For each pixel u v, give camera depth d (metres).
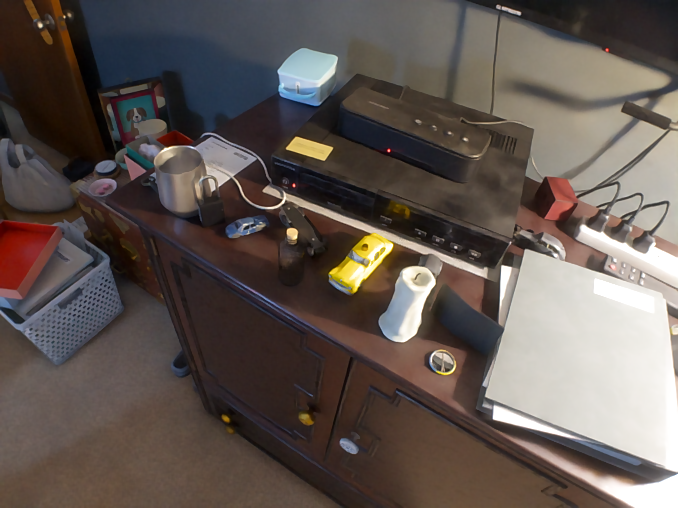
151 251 0.848
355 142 0.793
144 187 0.768
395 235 0.746
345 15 1.101
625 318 0.617
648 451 0.475
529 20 0.813
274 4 1.192
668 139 0.865
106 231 1.573
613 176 0.929
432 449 0.718
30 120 2.329
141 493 1.291
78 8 1.678
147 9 1.471
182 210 0.692
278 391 0.949
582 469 0.501
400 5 1.009
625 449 0.479
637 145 0.909
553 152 1.029
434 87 1.096
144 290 1.819
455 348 0.605
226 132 0.910
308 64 0.990
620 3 0.705
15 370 1.507
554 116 0.975
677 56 0.706
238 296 0.743
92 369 1.552
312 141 0.781
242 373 1.007
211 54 1.444
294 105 1.014
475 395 0.559
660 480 0.490
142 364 1.591
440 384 0.565
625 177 0.966
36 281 1.407
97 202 1.476
